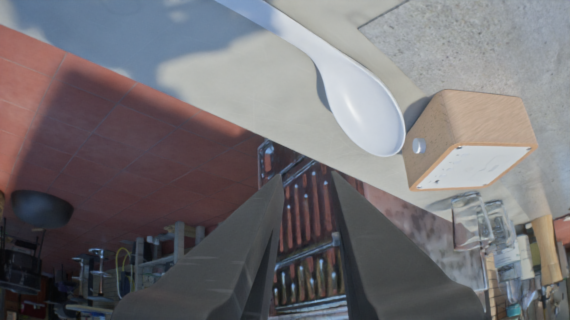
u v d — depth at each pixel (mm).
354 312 96
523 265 729
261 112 307
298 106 301
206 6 201
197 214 2964
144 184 2373
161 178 2298
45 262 5300
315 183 1405
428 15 208
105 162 2057
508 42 225
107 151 1938
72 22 196
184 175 2273
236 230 97
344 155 385
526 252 741
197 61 245
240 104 295
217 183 2407
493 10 199
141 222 3135
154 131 1786
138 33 214
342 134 346
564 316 7585
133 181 2322
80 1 182
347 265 104
